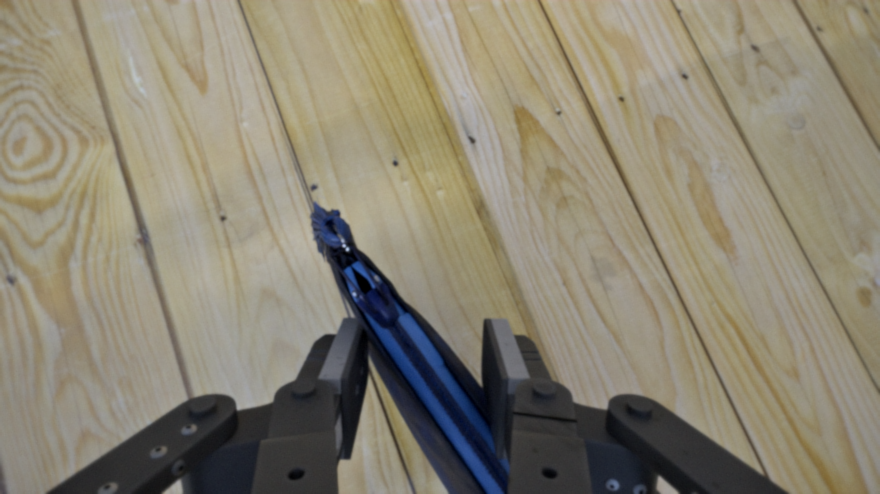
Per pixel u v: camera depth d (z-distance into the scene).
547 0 0.376
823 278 0.349
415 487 0.291
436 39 0.358
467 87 0.352
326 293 0.310
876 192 0.369
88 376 0.286
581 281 0.330
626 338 0.325
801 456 0.320
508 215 0.335
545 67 0.363
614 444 0.094
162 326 0.296
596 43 0.372
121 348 0.291
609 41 0.374
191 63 0.334
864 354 0.340
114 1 0.338
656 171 0.354
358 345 0.125
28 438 0.276
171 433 0.087
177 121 0.324
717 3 0.392
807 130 0.375
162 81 0.329
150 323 0.295
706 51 0.381
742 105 0.374
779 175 0.364
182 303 0.300
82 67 0.326
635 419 0.094
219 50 0.338
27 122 0.314
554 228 0.336
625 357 0.322
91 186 0.309
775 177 0.363
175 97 0.328
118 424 0.282
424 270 0.320
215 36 0.340
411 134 0.340
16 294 0.291
